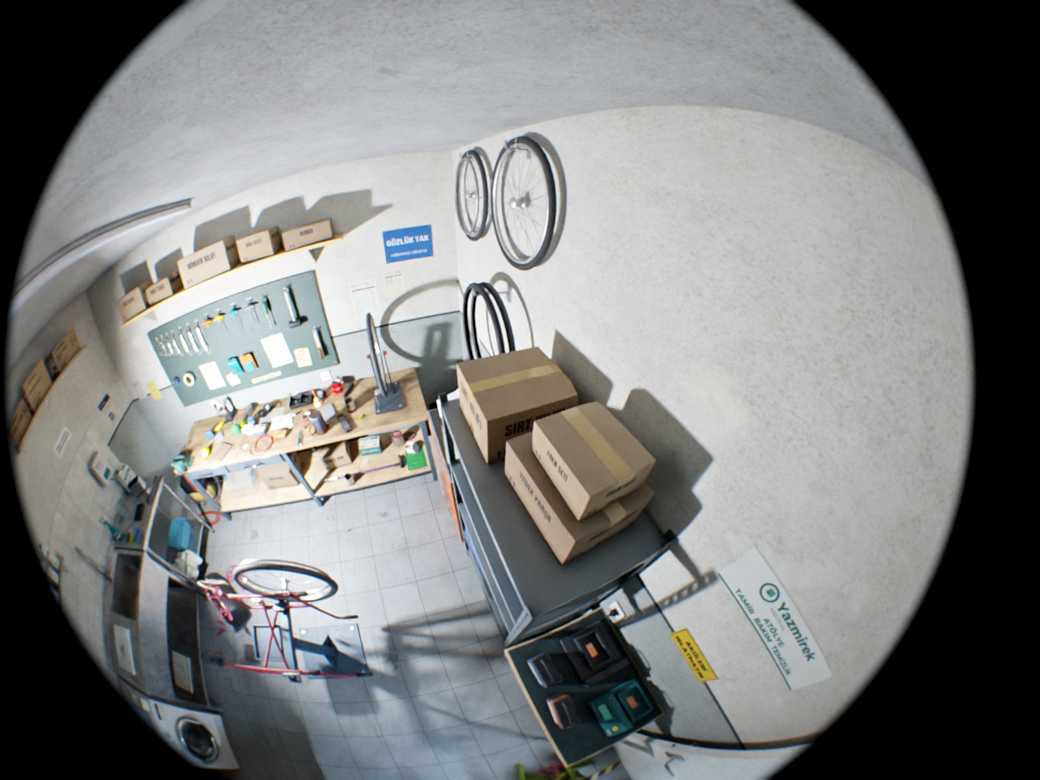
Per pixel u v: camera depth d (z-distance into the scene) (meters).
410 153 1.633
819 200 0.194
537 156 0.801
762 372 0.397
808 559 0.270
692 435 0.593
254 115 0.289
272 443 1.880
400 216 1.883
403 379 2.506
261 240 1.403
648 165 0.500
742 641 0.375
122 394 1.361
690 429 0.597
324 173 1.498
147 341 1.410
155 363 1.539
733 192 0.346
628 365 0.773
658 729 0.584
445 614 1.749
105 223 0.227
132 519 1.002
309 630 1.476
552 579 0.646
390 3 0.110
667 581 0.697
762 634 0.321
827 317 0.249
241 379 2.024
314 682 1.138
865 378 0.191
